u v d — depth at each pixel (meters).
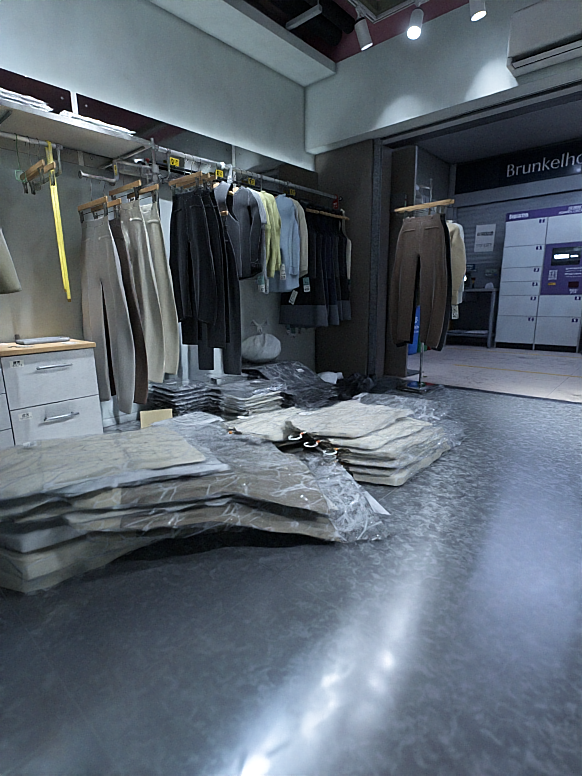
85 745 0.819
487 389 3.753
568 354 5.737
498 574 1.296
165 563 1.374
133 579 1.298
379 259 3.997
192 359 3.298
